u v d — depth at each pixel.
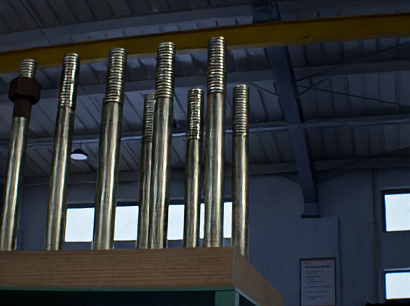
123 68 1.349
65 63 1.374
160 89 1.297
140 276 1.054
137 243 1.438
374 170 12.200
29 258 1.113
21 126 1.356
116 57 1.347
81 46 8.260
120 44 8.132
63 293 1.099
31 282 1.097
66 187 1.297
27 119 1.369
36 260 1.108
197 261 1.040
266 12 7.755
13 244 1.283
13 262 1.118
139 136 9.976
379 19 7.446
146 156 1.495
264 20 7.672
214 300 1.107
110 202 1.252
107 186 1.260
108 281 1.065
